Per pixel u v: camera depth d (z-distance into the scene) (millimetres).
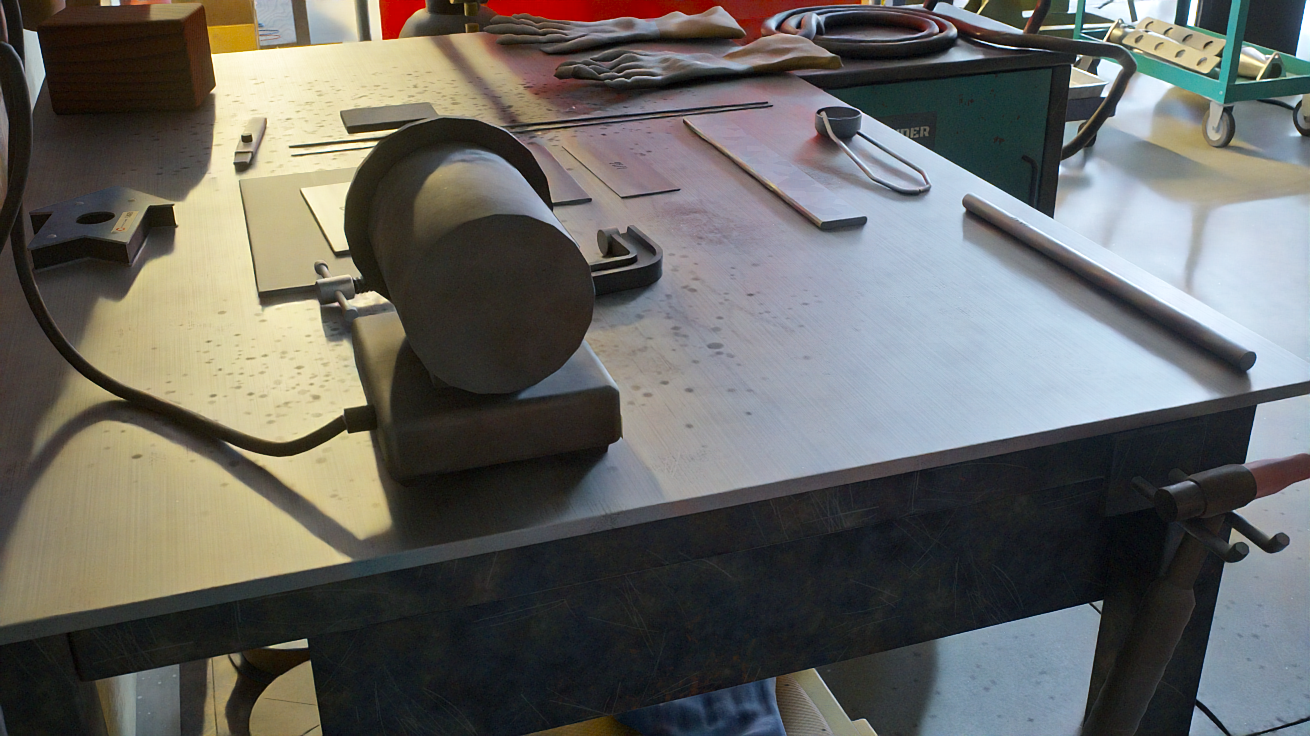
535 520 640
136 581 598
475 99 1344
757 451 697
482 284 624
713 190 1078
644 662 789
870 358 796
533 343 645
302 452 680
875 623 836
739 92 1356
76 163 1167
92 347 822
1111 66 5198
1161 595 716
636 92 1361
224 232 1004
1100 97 4120
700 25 1565
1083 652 1968
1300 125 4335
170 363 800
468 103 1330
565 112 1295
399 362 705
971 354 799
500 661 755
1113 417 726
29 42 1849
